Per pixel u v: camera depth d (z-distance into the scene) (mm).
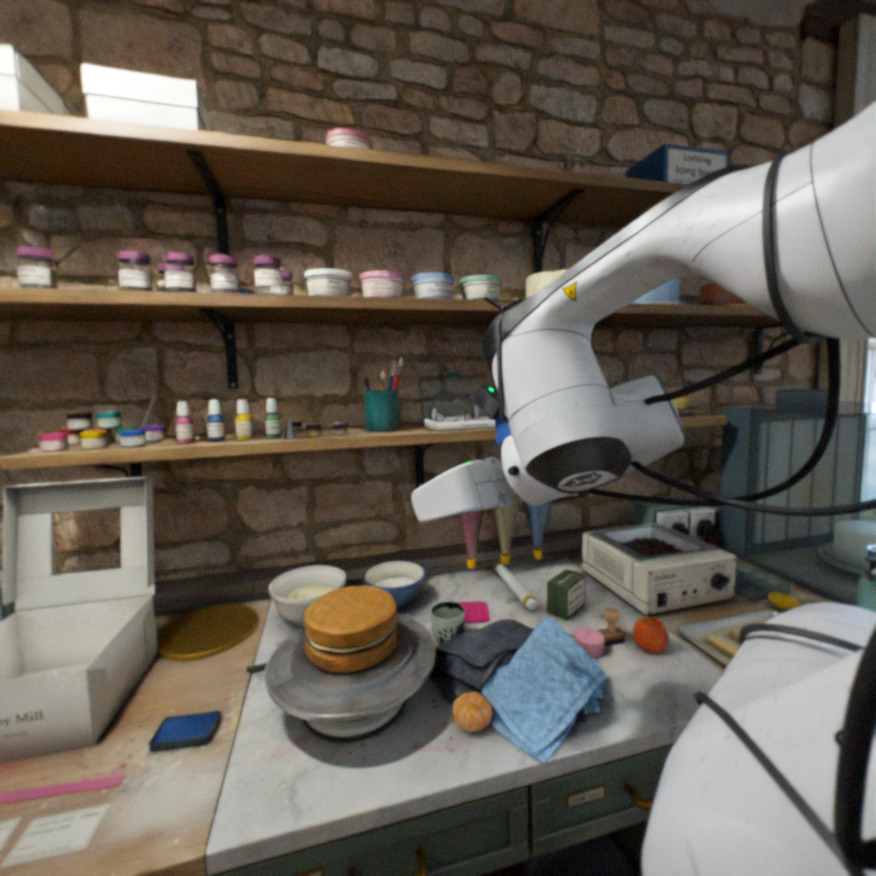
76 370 1018
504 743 643
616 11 1286
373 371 1201
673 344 1445
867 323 214
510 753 626
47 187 977
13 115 748
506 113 1231
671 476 1490
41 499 843
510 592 1096
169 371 1074
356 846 562
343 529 1219
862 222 193
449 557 1219
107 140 801
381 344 1198
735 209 244
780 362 1577
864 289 202
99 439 855
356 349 1187
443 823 592
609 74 1300
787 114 1484
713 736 190
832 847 132
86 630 845
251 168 918
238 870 526
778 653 234
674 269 308
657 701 718
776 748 167
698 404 1493
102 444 860
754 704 190
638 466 413
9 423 999
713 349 1484
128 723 700
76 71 975
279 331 1127
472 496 465
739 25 1405
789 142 1494
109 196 1010
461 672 751
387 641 694
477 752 629
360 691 637
